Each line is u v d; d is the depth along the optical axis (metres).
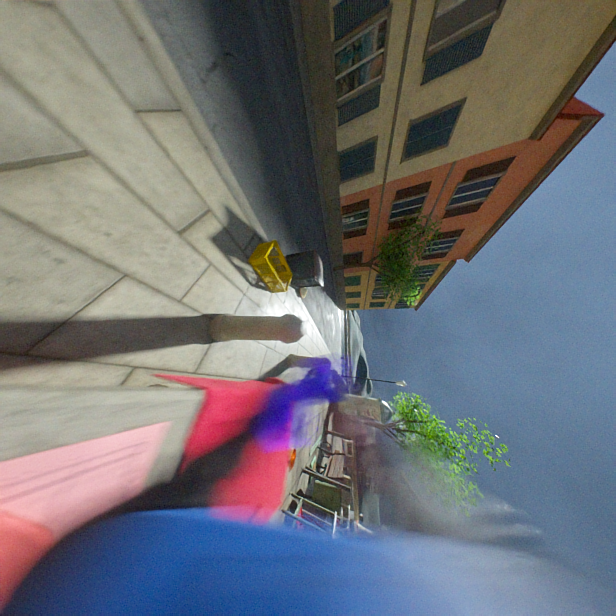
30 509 0.117
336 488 2.455
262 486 0.413
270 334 0.877
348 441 0.078
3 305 0.414
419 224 7.786
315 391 0.099
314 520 2.034
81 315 0.536
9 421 0.112
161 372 0.757
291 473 2.270
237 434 0.056
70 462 0.135
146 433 0.186
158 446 0.199
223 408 0.298
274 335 0.871
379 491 0.054
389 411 6.053
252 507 0.369
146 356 0.703
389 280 10.167
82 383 0.532
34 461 0.120
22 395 0.121
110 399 0.163
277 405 0.077
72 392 0.144
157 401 0.200
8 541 0.106
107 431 0.158
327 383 0.098
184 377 0.382
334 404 6.661
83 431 0.143
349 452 0.076
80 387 0.162
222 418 0.295
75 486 0.137
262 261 1.442
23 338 0.438
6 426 0.111
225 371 1.147
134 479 0.174
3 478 0.109
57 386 0.152
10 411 0.113
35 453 0.121
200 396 0.260
